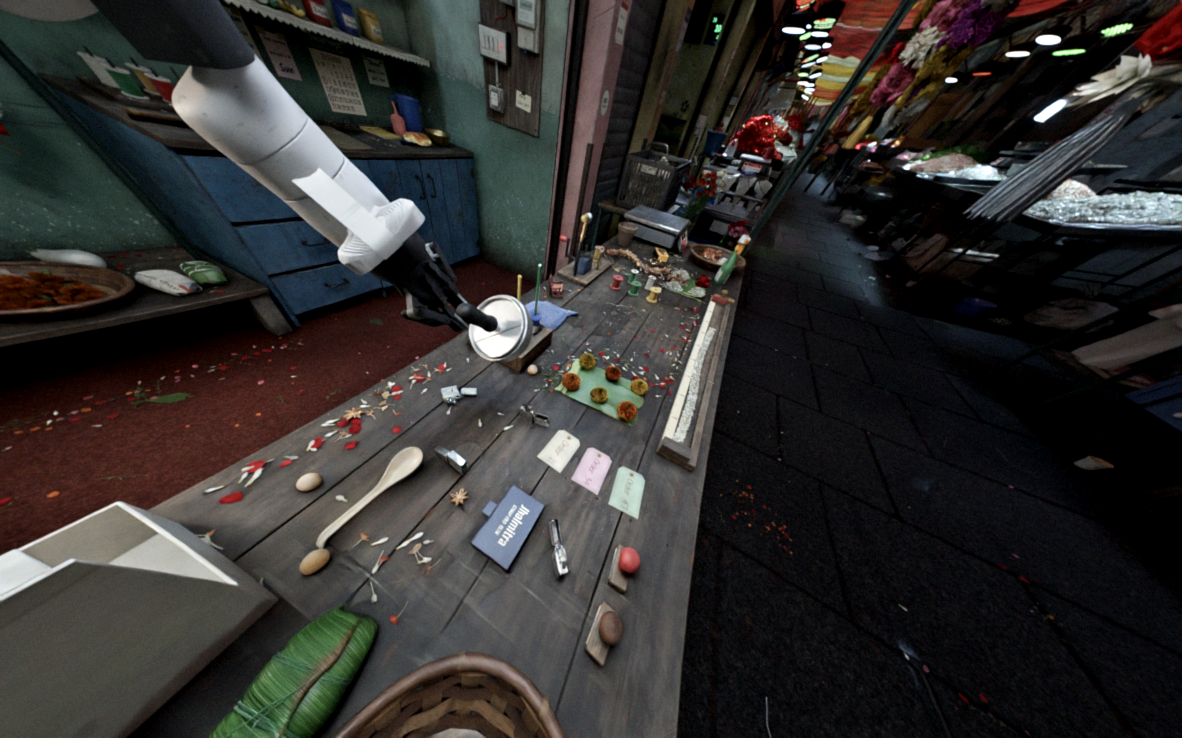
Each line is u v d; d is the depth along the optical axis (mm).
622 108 2379
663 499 612
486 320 490
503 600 454
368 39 1813
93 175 1426
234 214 1375
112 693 324
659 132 6929
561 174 2033
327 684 355
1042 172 334
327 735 365
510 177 2224
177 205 1464
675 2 2265
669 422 751
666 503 607
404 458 556
